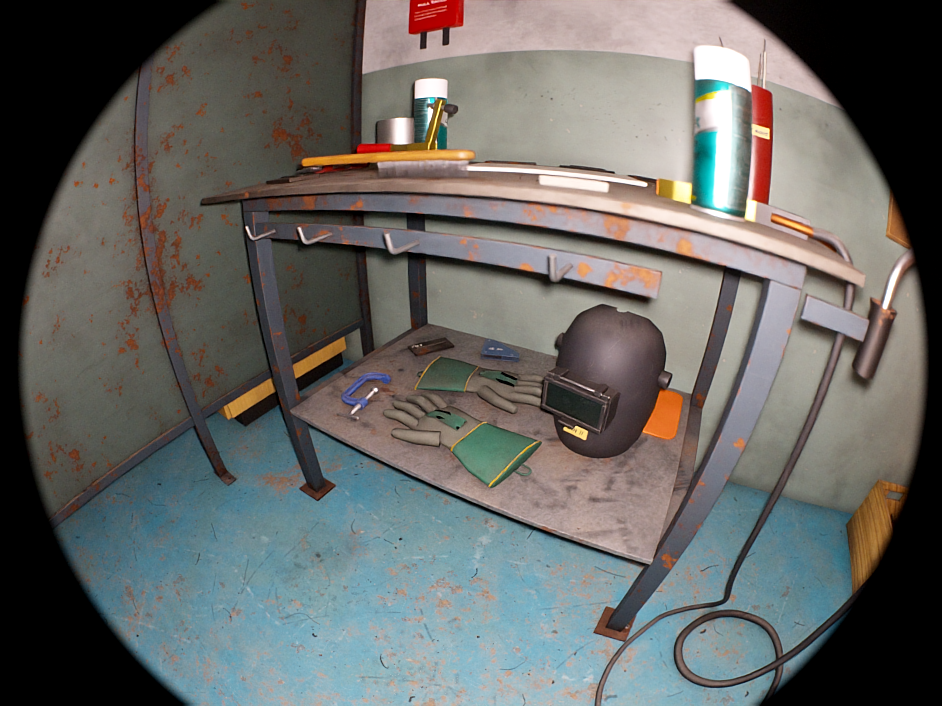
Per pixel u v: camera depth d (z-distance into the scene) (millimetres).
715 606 728
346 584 837
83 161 464
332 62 981
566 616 772
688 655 624
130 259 696
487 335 1346
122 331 727
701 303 949
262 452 1225
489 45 873
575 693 590
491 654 692
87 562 655
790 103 562
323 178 596
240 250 1000
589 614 771
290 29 780
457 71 959
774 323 345
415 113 646
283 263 1155
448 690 609
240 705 481
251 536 923
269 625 696
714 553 876
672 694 541
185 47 542
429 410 907
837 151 545
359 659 660
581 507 694
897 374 648
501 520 1038
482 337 1278
